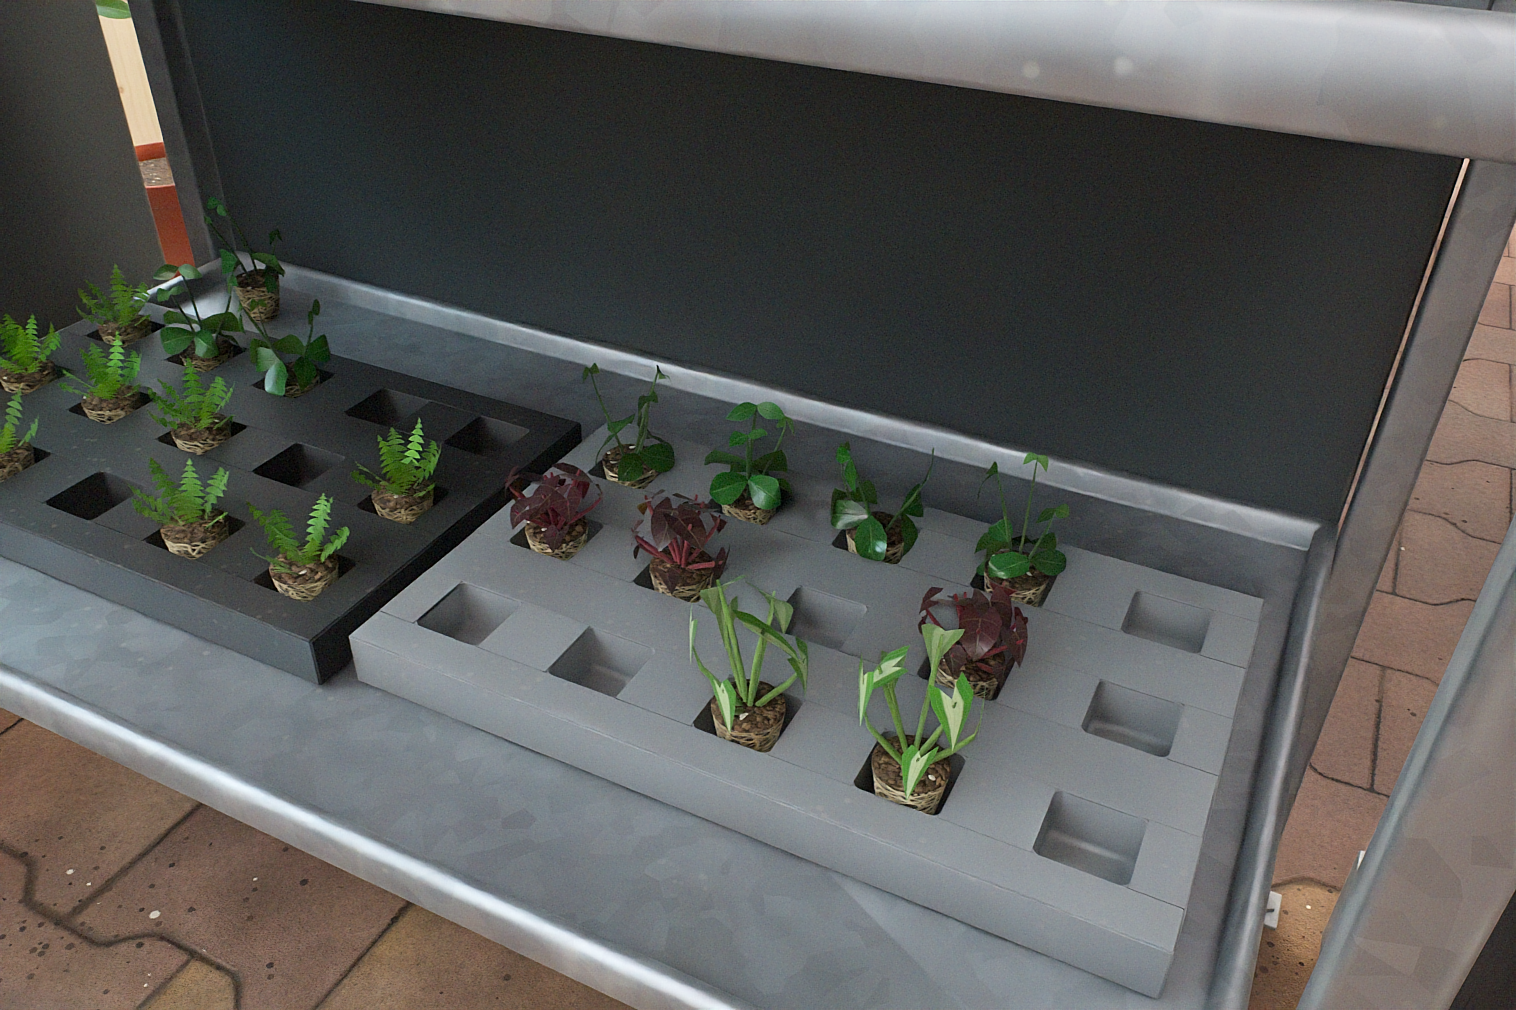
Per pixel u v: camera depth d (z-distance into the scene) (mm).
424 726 595
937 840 501
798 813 515
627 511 694
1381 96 207
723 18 253
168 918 859
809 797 519
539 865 527
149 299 955
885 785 521
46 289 996
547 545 660
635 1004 472
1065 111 667
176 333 822
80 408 790
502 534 674
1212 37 214
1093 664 591
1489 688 249
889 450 811
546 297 901
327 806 553
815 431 830
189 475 668
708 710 570
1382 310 645
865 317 788
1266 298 669
